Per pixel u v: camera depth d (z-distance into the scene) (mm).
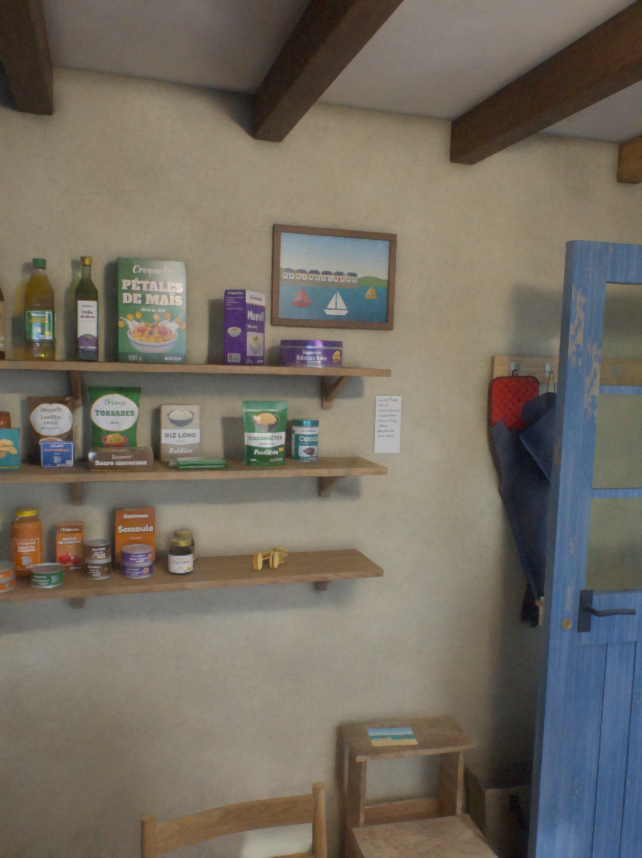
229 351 2036
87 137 1992
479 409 2441
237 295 2013
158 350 2025
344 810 2460
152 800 2257
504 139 2055
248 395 2204
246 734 2325
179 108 2054
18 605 2075
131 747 2219
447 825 2275
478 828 2485
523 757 2654
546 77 1805
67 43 1795
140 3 1579
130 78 2007
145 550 2013
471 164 2324
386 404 2336
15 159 1946
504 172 2371
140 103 2022
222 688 2284
